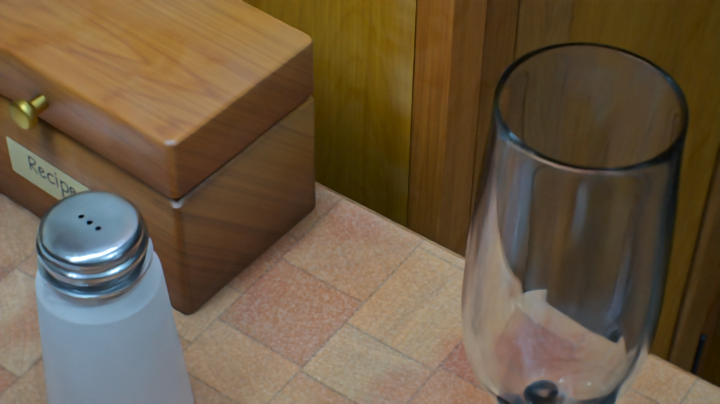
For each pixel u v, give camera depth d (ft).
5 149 2.090
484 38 2.172
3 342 1.979
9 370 1.945
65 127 1.935
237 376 1.942
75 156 1.962
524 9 2.248
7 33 1.949
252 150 1.947
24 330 1.995
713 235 4.142
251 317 2.016
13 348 1.972
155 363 1.732
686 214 3.863
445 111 2.166
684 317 4.324
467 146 2.290
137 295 1.669
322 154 2.408
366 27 2.162
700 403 1.915
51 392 1.776
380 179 2.354
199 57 1.914
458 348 1.980
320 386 1.932
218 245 1.987
